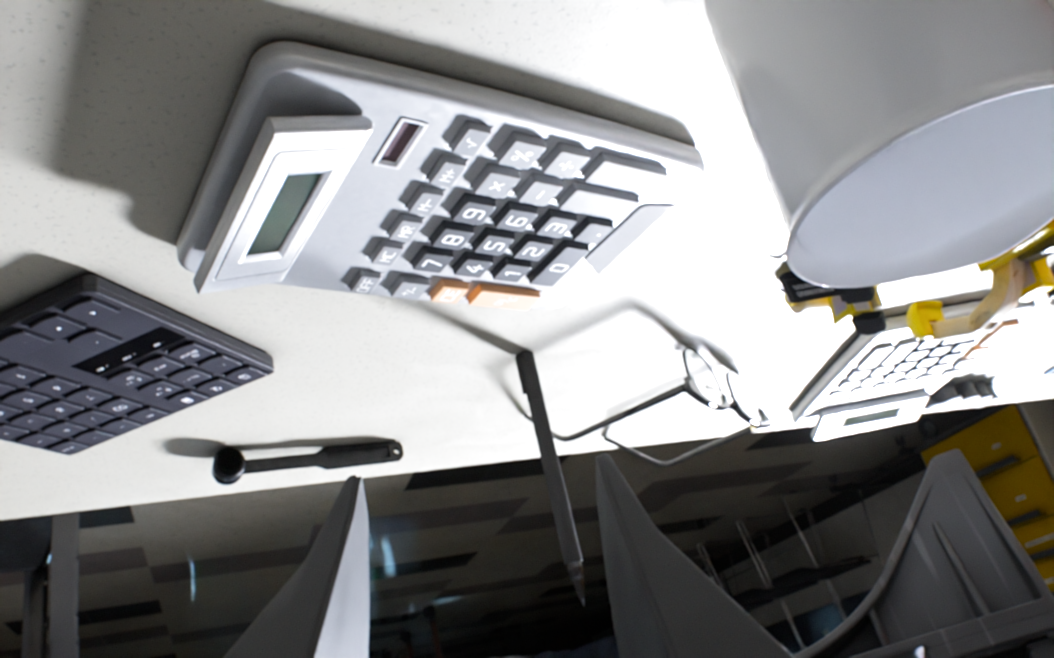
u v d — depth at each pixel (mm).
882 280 281
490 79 307
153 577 3559
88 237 337
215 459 551
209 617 4484
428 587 5058
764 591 5163
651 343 557
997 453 3560
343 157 296
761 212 435
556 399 611
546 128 320
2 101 269
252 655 137
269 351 454
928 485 370
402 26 277
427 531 3869
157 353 409
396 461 609
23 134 283
